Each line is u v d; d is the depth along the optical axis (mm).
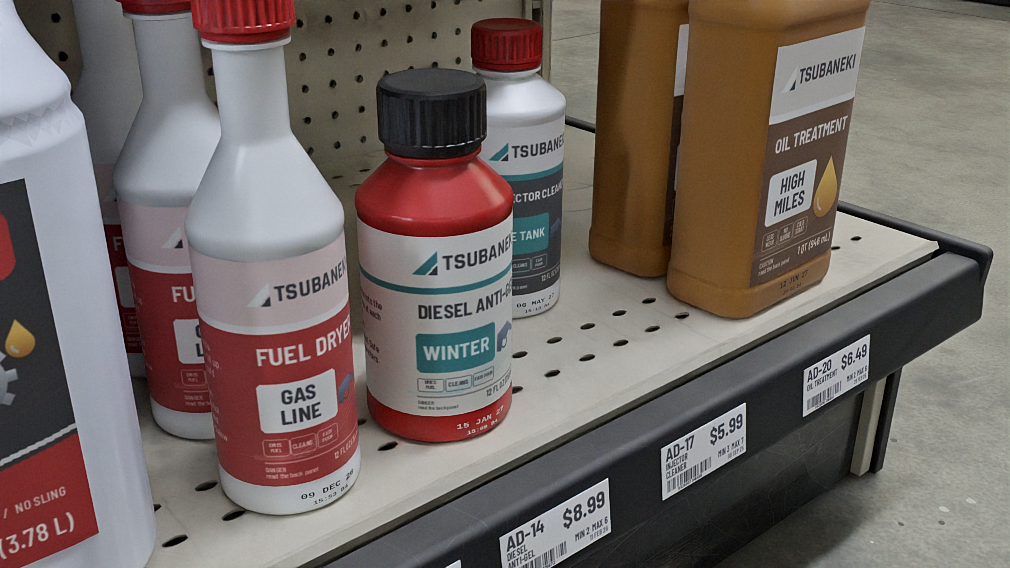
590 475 450
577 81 1876
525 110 520
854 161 1456
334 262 383
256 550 394
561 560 447
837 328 571
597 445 466
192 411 453
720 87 525
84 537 346
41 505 331
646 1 551
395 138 414
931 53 2095
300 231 365
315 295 378
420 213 413
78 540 345
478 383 451
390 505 418
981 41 2203
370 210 422
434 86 414
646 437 473
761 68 507
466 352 441
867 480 766
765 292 570
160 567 385
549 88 539
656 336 554
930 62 2021
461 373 445
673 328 562
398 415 457
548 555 441
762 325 564
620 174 604
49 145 300
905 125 1621
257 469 402
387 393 456
